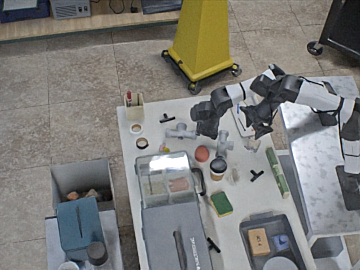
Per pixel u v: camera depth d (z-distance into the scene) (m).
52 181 2.394
